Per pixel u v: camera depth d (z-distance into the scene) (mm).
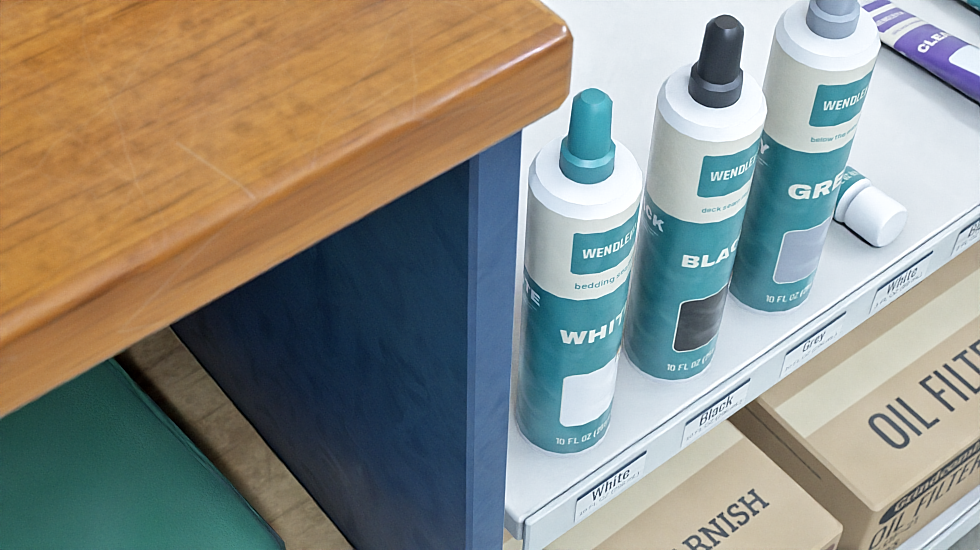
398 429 611
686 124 676
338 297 592
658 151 702
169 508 651
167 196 355
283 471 777
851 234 889
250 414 790
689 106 679
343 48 389
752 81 692
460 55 388
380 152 375
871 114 954
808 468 1102
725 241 734
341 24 395
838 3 696
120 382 699
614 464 783
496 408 550
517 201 470
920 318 1166
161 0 399
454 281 494
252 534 647
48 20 393
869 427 1100
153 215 351
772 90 737
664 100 685
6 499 651
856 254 879
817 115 729
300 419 719
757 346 835
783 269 817
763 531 1020
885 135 942
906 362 1138
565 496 770
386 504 674
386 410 612
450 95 381
